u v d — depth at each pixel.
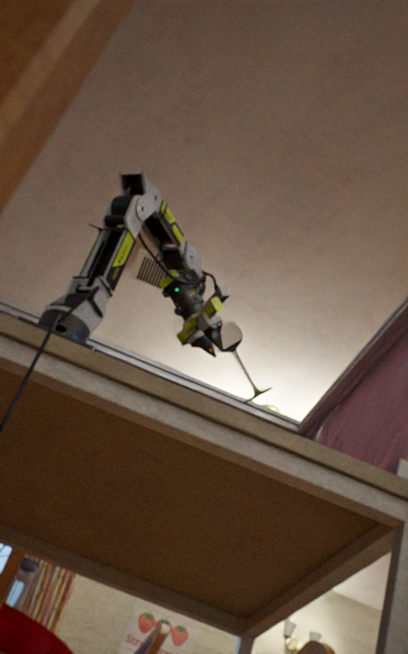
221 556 1.855
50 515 1.961
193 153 3.003
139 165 3.129
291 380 3.968
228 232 3.279
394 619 1.295
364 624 5.854
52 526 2.017
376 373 2.127
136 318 3.931
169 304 3.768
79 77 0.210
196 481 1.589
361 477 1.400
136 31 2.661
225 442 1.375
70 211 3.455
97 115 2.992
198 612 2.130
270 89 2.688
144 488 1.684
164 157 3.060
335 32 2.462
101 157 3.153
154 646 2.683
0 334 1.365
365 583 5.633
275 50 2.569
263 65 2.624
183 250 1.857
